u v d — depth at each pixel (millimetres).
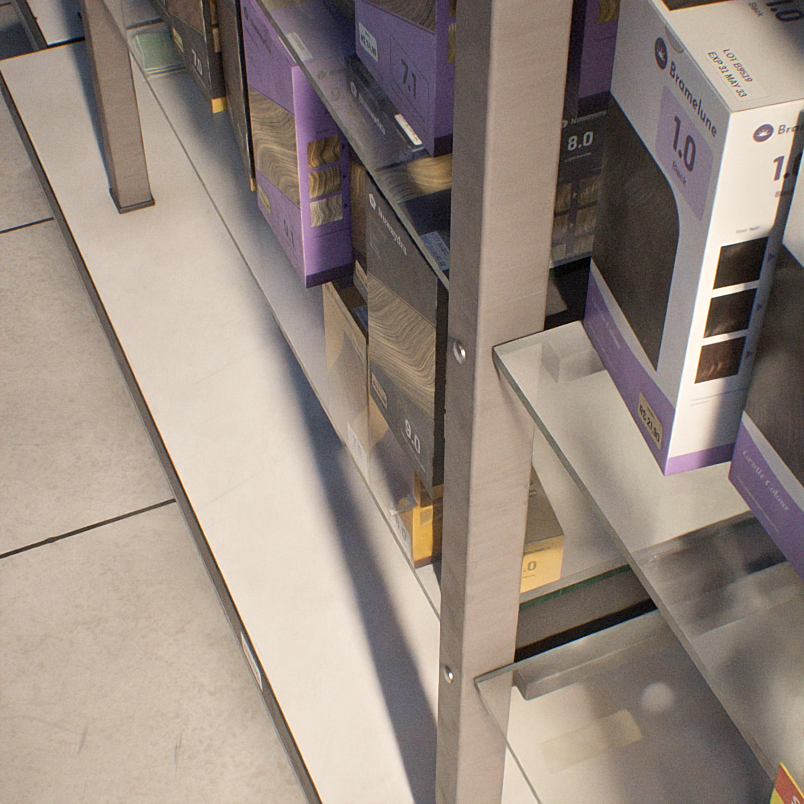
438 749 878
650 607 823
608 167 556
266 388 1266
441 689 830
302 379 1273
